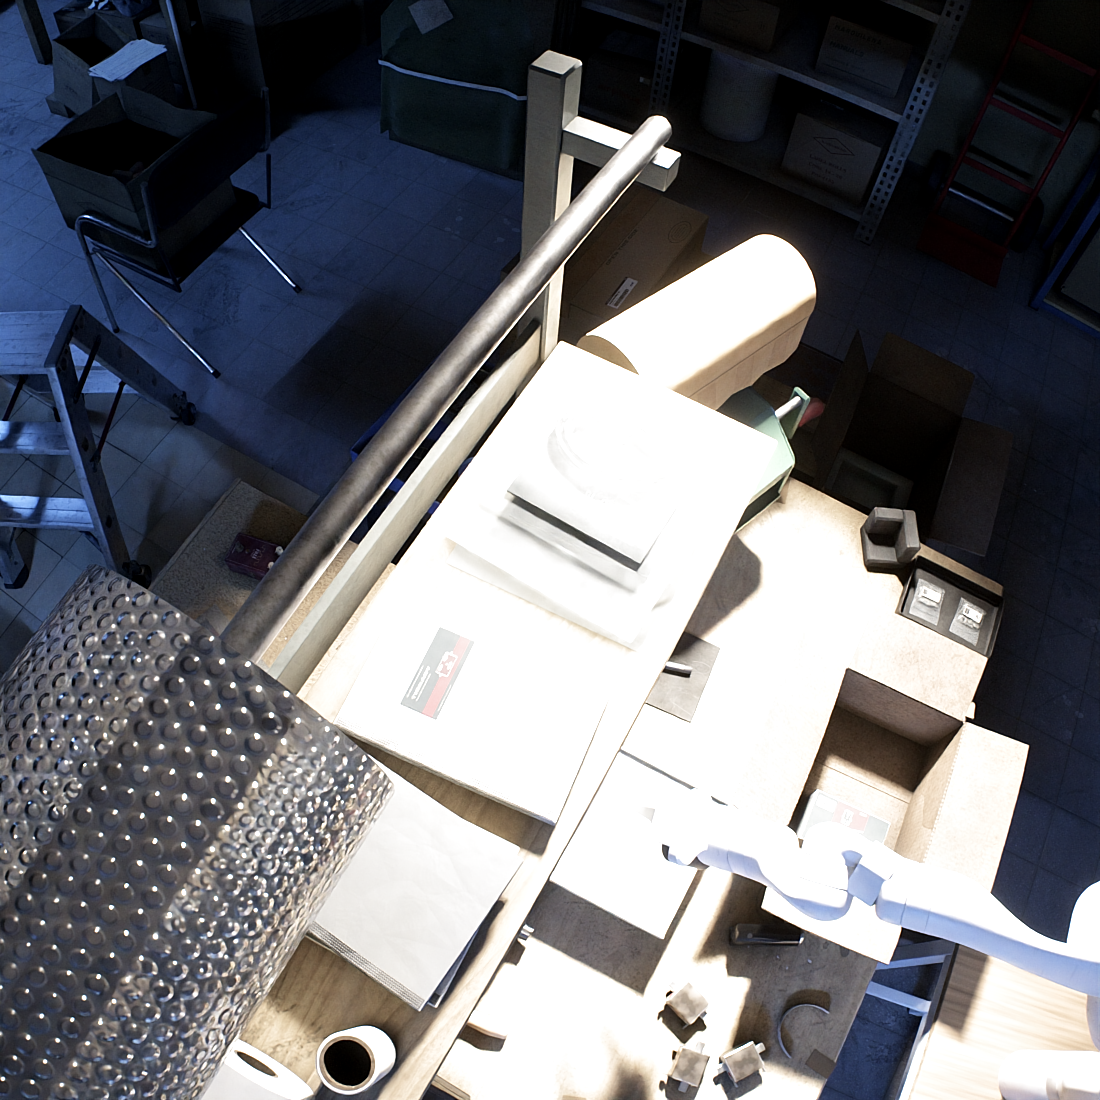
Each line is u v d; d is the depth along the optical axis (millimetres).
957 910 774
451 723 743
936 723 1341
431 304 3014
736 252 1257
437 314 2992
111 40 3334
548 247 580
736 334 1200
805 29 3059
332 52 3702
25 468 2606
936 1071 1144
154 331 2906
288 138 3467
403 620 786
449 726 741
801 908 854
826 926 1121
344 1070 576
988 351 3094
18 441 2033
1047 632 2529
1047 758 2328
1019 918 2099
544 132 695
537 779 723
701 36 2953
